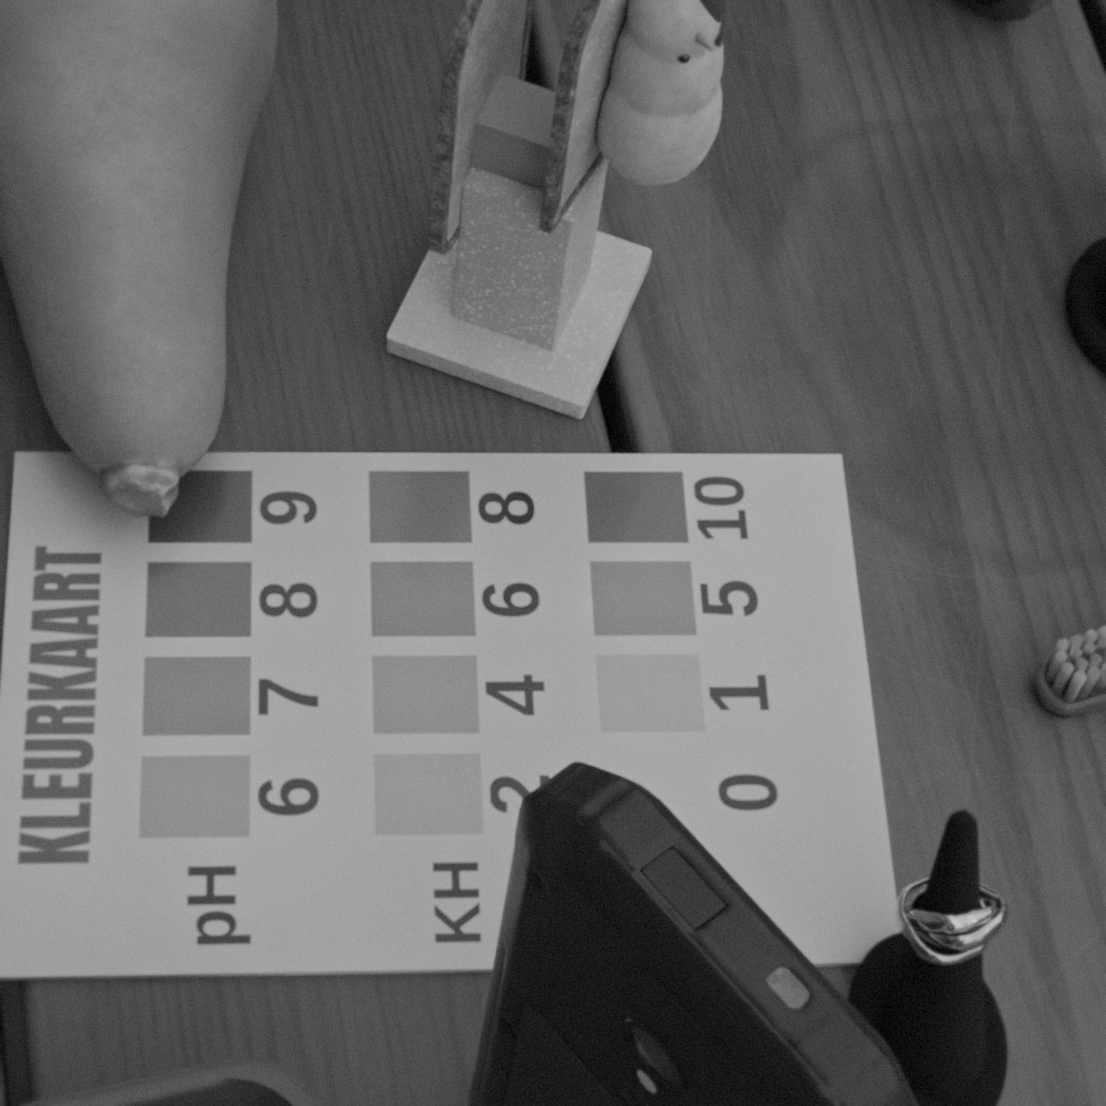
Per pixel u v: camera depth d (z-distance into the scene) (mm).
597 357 502
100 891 443
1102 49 570
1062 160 544
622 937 315
